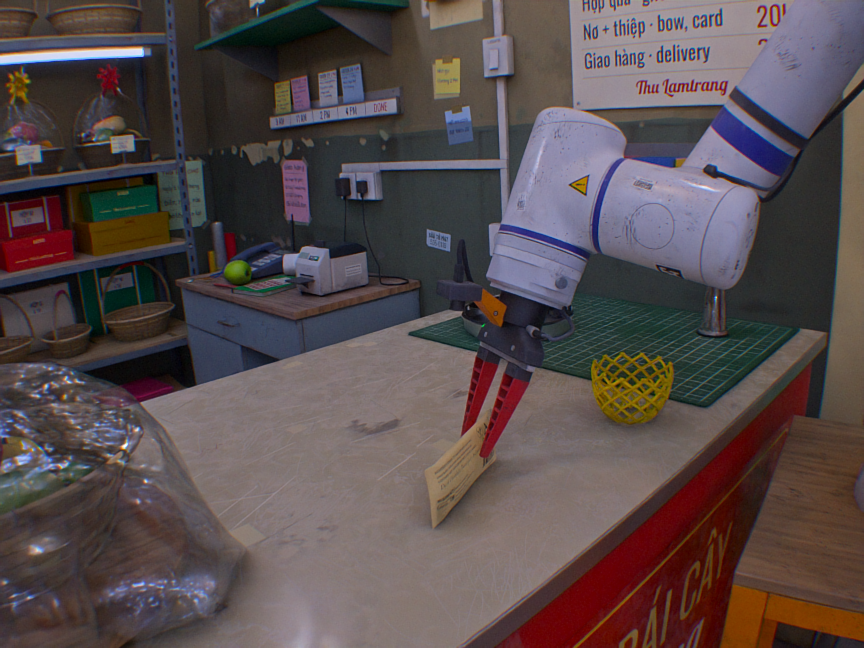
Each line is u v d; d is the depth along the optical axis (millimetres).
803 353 1029
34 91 2306
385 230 2126
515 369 658
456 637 473
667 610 805
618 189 606
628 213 600
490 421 680
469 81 1739
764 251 1279
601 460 736
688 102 1316
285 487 712
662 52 1328
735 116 651
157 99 2690
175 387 2686
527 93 1615
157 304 2848
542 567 552
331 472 743
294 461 773
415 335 1250
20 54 1962
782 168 660
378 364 1106
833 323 1205
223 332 2119
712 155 675
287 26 1969
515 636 545
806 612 577
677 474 692
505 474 720
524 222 652
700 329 1154
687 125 1337
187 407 952
